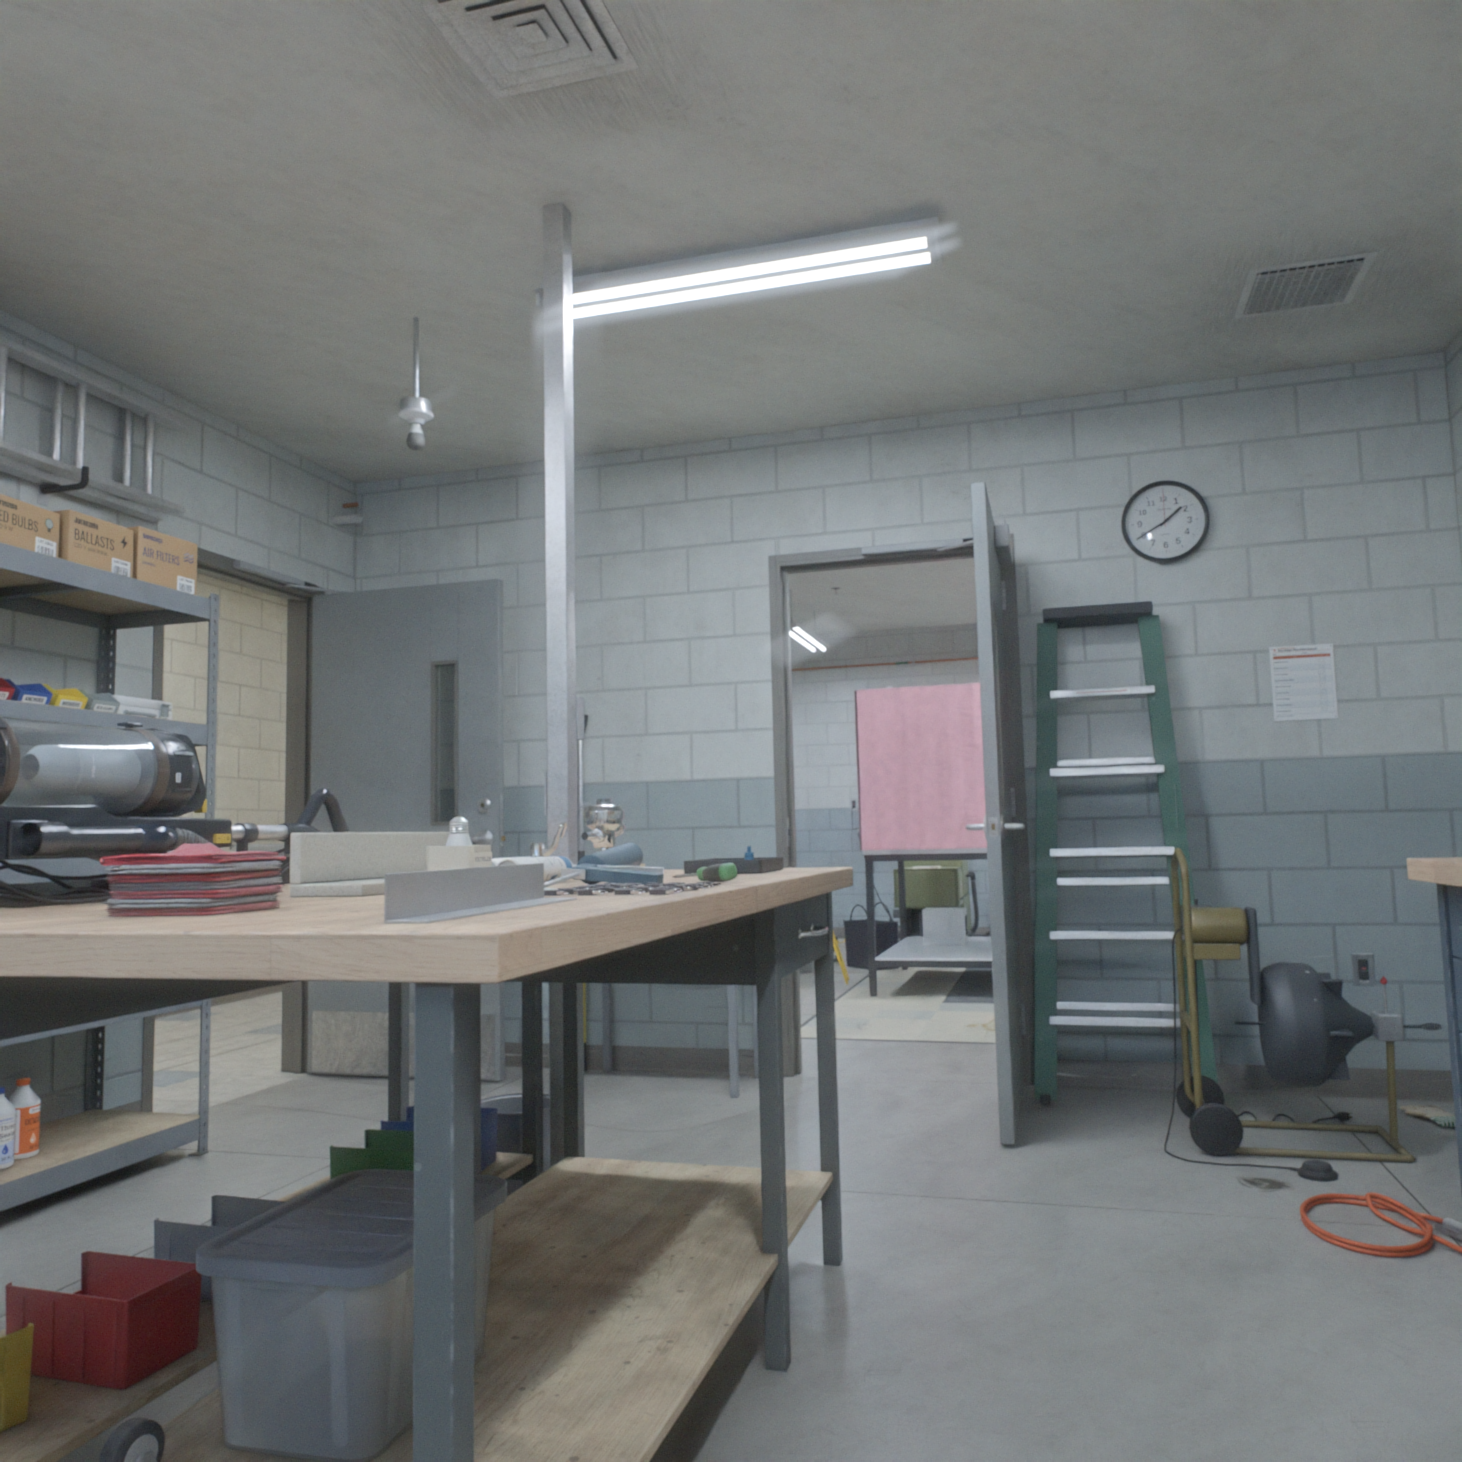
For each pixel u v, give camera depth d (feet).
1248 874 14.051
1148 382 14.715
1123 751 14.574
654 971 7.466
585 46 8.185
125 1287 6.032
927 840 22.427
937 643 35.494
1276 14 8.075
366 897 5.700
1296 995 11.305
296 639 17.011
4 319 12.059
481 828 15.720
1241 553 14.386
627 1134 12.566
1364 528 14.022
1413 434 13.961
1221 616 14.388
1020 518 15.180
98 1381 5.464
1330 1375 6.731
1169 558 14.486
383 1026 15.872
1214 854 14.178
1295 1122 12.157
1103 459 14.949
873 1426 6.270
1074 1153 11.443
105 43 8.101
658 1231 7.444
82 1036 12.574
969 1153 11.527
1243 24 8.168
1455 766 13.534
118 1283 6.048
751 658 16.041
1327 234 11.112
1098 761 14.307
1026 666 15.004
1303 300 12.418
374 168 9.673
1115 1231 9.209
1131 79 8.742
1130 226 10.882
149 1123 11.902
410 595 16.341
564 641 9.871
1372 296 12.446
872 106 8.996
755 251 11.086
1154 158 9.783
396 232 10.694
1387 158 9.860
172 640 22.871
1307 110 9.171
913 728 22.739
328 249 10.972
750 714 15.976
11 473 11.934
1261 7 8.002
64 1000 4.618
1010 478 15.260
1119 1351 7.100
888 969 27.058
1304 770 13.977
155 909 4.485
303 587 16.318
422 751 16.074
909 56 8.426
